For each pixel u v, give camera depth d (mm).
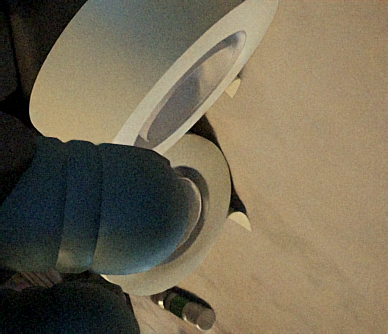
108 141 113
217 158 208
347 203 175
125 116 110
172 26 108
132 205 62
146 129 127
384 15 119
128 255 63
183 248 213
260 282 270
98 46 109
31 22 179
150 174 65
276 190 200
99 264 64
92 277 415
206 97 150
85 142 67
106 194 62
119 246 63
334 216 185
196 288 352
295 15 137
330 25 131
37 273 477
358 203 171
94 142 115
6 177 58
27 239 60
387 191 158
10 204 59
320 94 150
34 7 177
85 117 114
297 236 213
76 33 110
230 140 199
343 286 214
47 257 62
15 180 59
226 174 214
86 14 109
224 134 199
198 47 111
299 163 179
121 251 63
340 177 169
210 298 345
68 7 189
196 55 114
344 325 237
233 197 228
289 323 280
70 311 68
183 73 116
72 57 111
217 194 214
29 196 59
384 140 145
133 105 109
